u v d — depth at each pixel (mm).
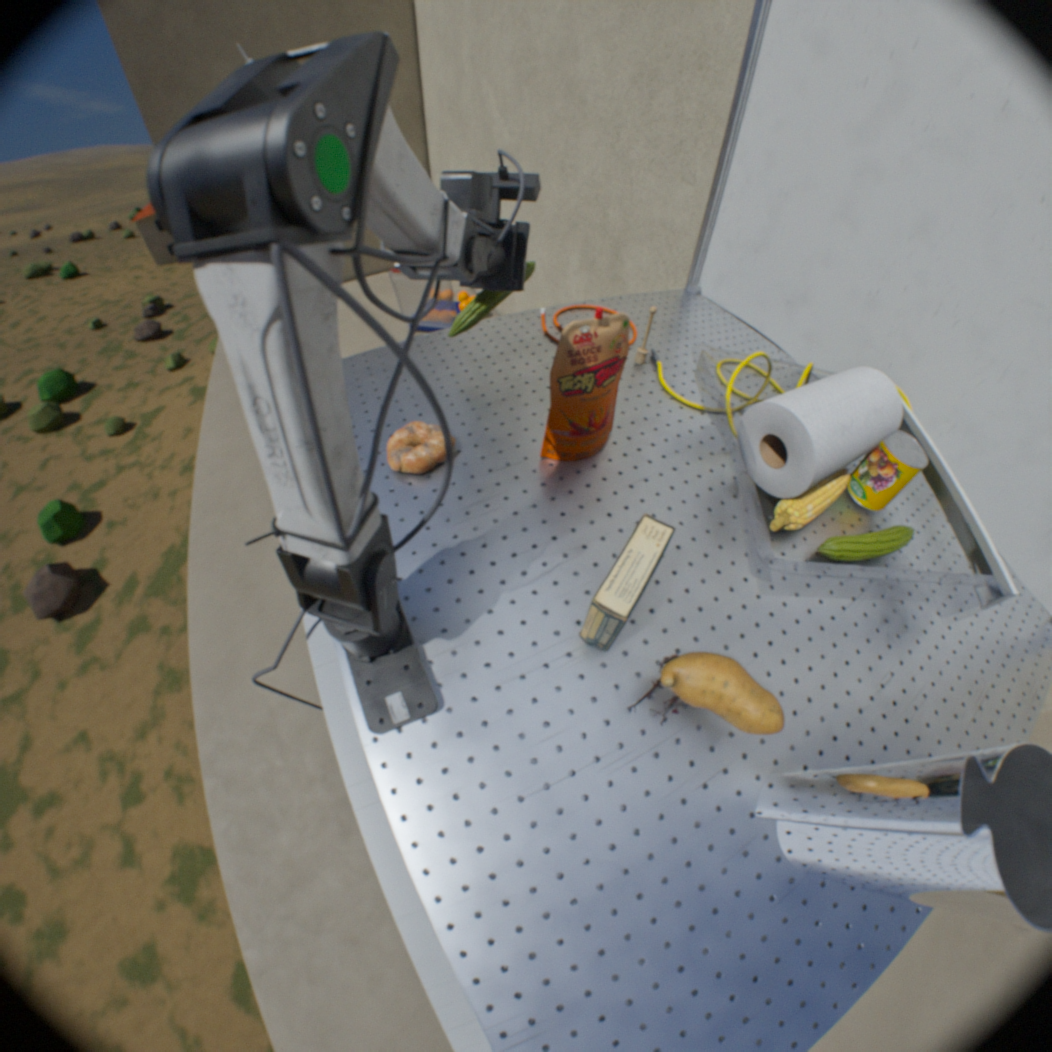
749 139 560
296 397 183
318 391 198
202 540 1269
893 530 416
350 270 2535
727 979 202
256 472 1465
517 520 467
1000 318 350
